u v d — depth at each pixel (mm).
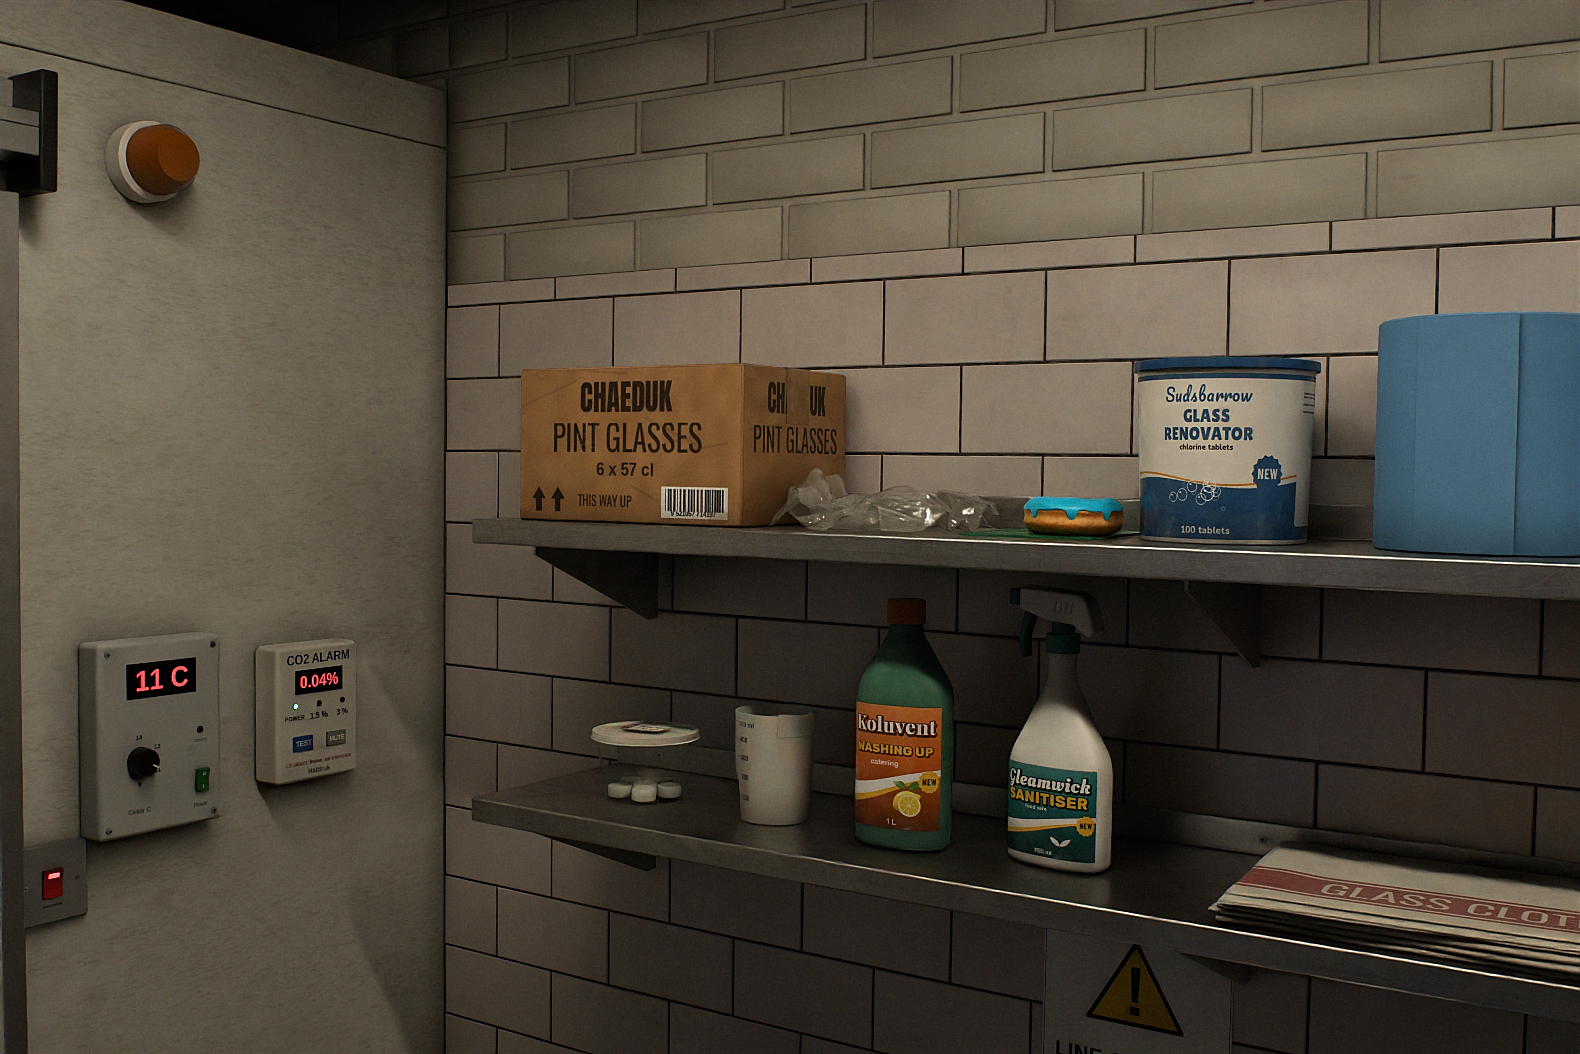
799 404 1671
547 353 2037
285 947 1935
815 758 1825
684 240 1909
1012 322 1672
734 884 1894
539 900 2071
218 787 1798
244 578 1867
